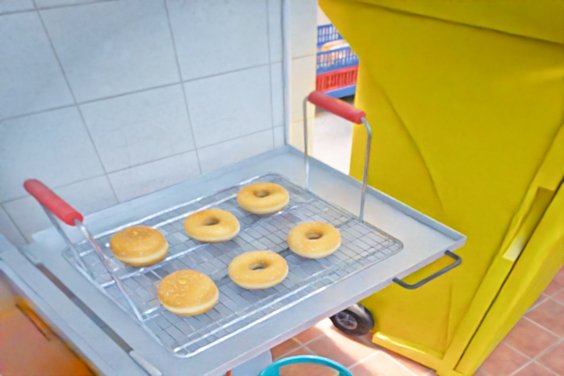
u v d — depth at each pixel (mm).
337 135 2888
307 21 956
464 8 828
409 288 749
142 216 858
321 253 762
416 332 1669
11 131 788
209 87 936
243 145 1089
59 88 783
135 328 700
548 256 1176
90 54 773
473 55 890
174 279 671
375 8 916
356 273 764
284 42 948
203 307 679
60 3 702
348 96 3248
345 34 984
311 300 740
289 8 897
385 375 1744
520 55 851
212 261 790
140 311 720
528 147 967
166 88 888
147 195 871
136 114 890
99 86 817
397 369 1764
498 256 1197
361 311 1698
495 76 898
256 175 943
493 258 1227
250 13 877
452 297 1417
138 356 645
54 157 860
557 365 1819
